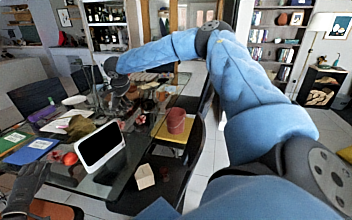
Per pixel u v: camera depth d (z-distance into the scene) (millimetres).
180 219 78
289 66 2673
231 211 78
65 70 4374
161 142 1343
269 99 193
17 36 4606
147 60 422
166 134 1392
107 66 451
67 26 4224
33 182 523
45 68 4374
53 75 4508
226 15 2733
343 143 1972
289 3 2309
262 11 2562
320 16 2187
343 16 2354
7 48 4353
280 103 179
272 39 2721
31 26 4484
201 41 341
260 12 2396
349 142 1988
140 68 445
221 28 324
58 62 4297
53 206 826
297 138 157
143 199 892
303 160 135
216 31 318
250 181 109
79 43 4164
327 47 2602
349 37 2467
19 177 515
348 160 1638
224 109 245
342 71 2411
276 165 137
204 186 1460
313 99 2758
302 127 170
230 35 302
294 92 2857
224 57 269
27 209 485
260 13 2402
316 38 2580
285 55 2583
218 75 269
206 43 335
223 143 1993
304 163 133
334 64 2644
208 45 310
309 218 78
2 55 4157
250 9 1508
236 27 1610
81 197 1356
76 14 4015
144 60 421
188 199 1349
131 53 431
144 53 413
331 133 2159
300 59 2785
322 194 119
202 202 141
